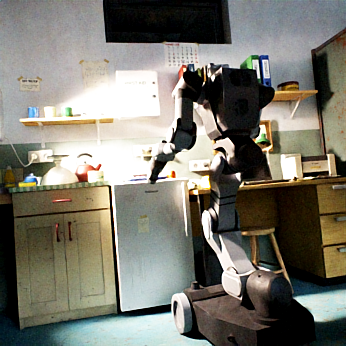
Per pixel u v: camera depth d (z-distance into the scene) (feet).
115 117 9.147
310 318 4.900
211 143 9.674
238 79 5.461
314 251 8.165
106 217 7.367
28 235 7.031
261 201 9.648
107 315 7.298
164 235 7.341
